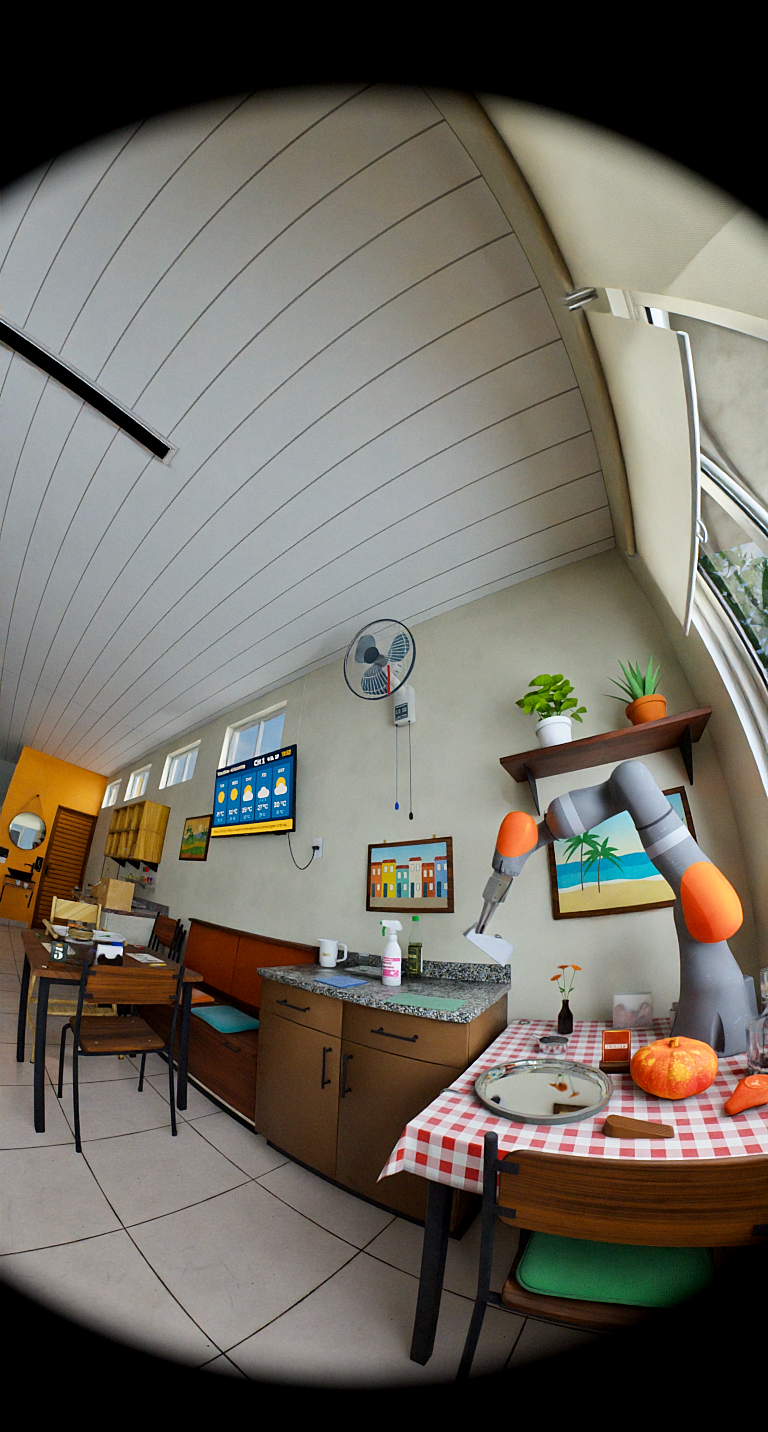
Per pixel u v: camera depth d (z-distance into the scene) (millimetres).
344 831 1945
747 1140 184
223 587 1968
